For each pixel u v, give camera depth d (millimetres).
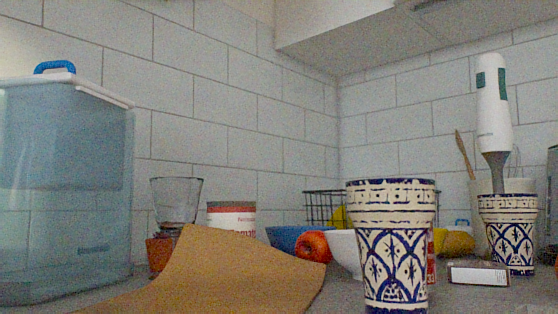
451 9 947
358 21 993
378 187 360
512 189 876
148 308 401
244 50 1064
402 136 1217
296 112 1202
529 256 625
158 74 867
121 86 803
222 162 973
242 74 1050
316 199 1139
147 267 762
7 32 672
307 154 1223
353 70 1322
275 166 1111
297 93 1213
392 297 358
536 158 999
